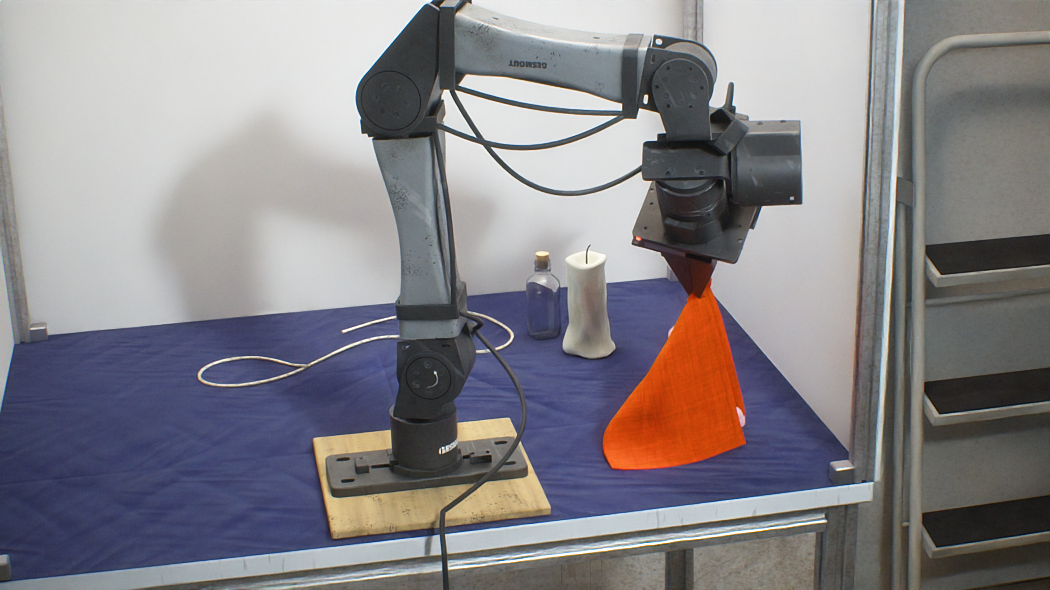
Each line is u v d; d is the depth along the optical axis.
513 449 1.565
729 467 1.672
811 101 1.710
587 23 2.039
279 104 1.992
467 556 1.580
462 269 2.113
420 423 1.604
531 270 2.134
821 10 1.656
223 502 1.618
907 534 3.032
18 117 1.928
